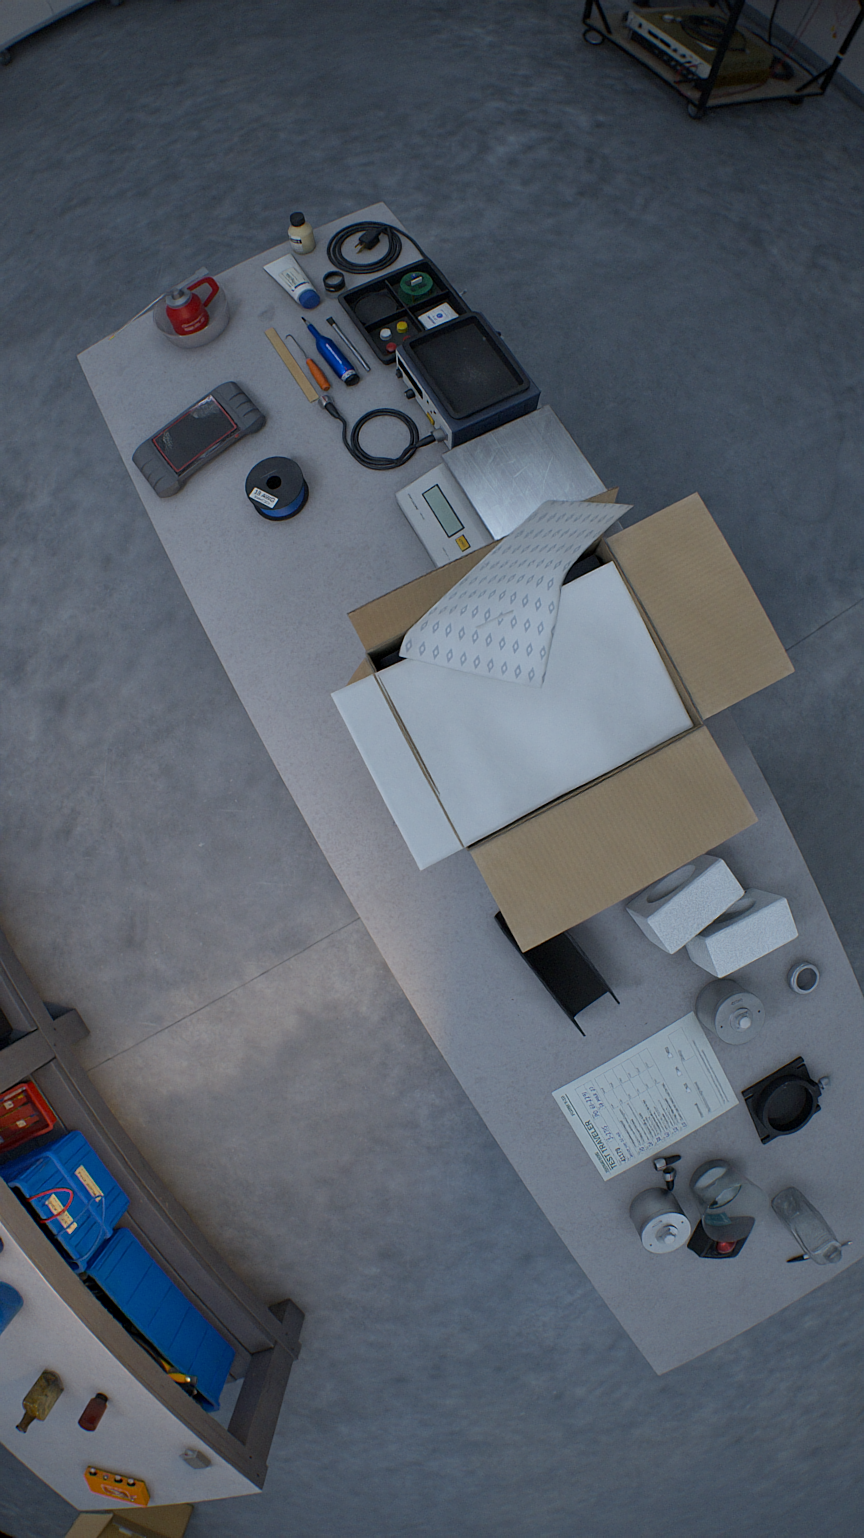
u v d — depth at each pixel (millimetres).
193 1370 1572
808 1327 2087
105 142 2265
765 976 1274
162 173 2253
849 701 2173
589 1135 1263
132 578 2187
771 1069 1268
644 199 2243
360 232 1329
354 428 1305
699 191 2247
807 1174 1258
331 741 1290
